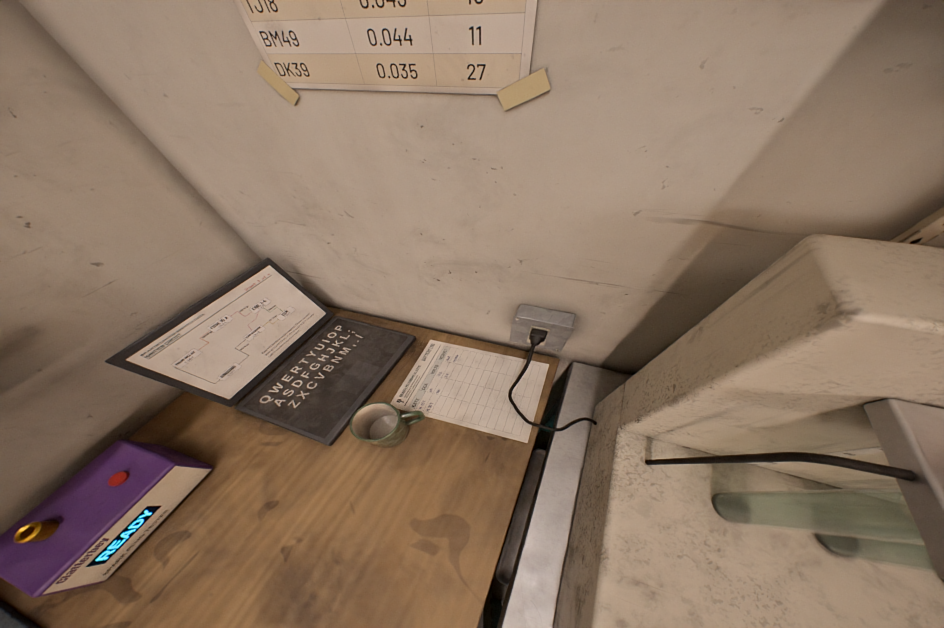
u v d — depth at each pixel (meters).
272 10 0.284
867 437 0.254
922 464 0.175
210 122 0.423
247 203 0.560
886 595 0.308
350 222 0.518
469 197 0.401
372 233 0.526
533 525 0.480
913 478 0.175
